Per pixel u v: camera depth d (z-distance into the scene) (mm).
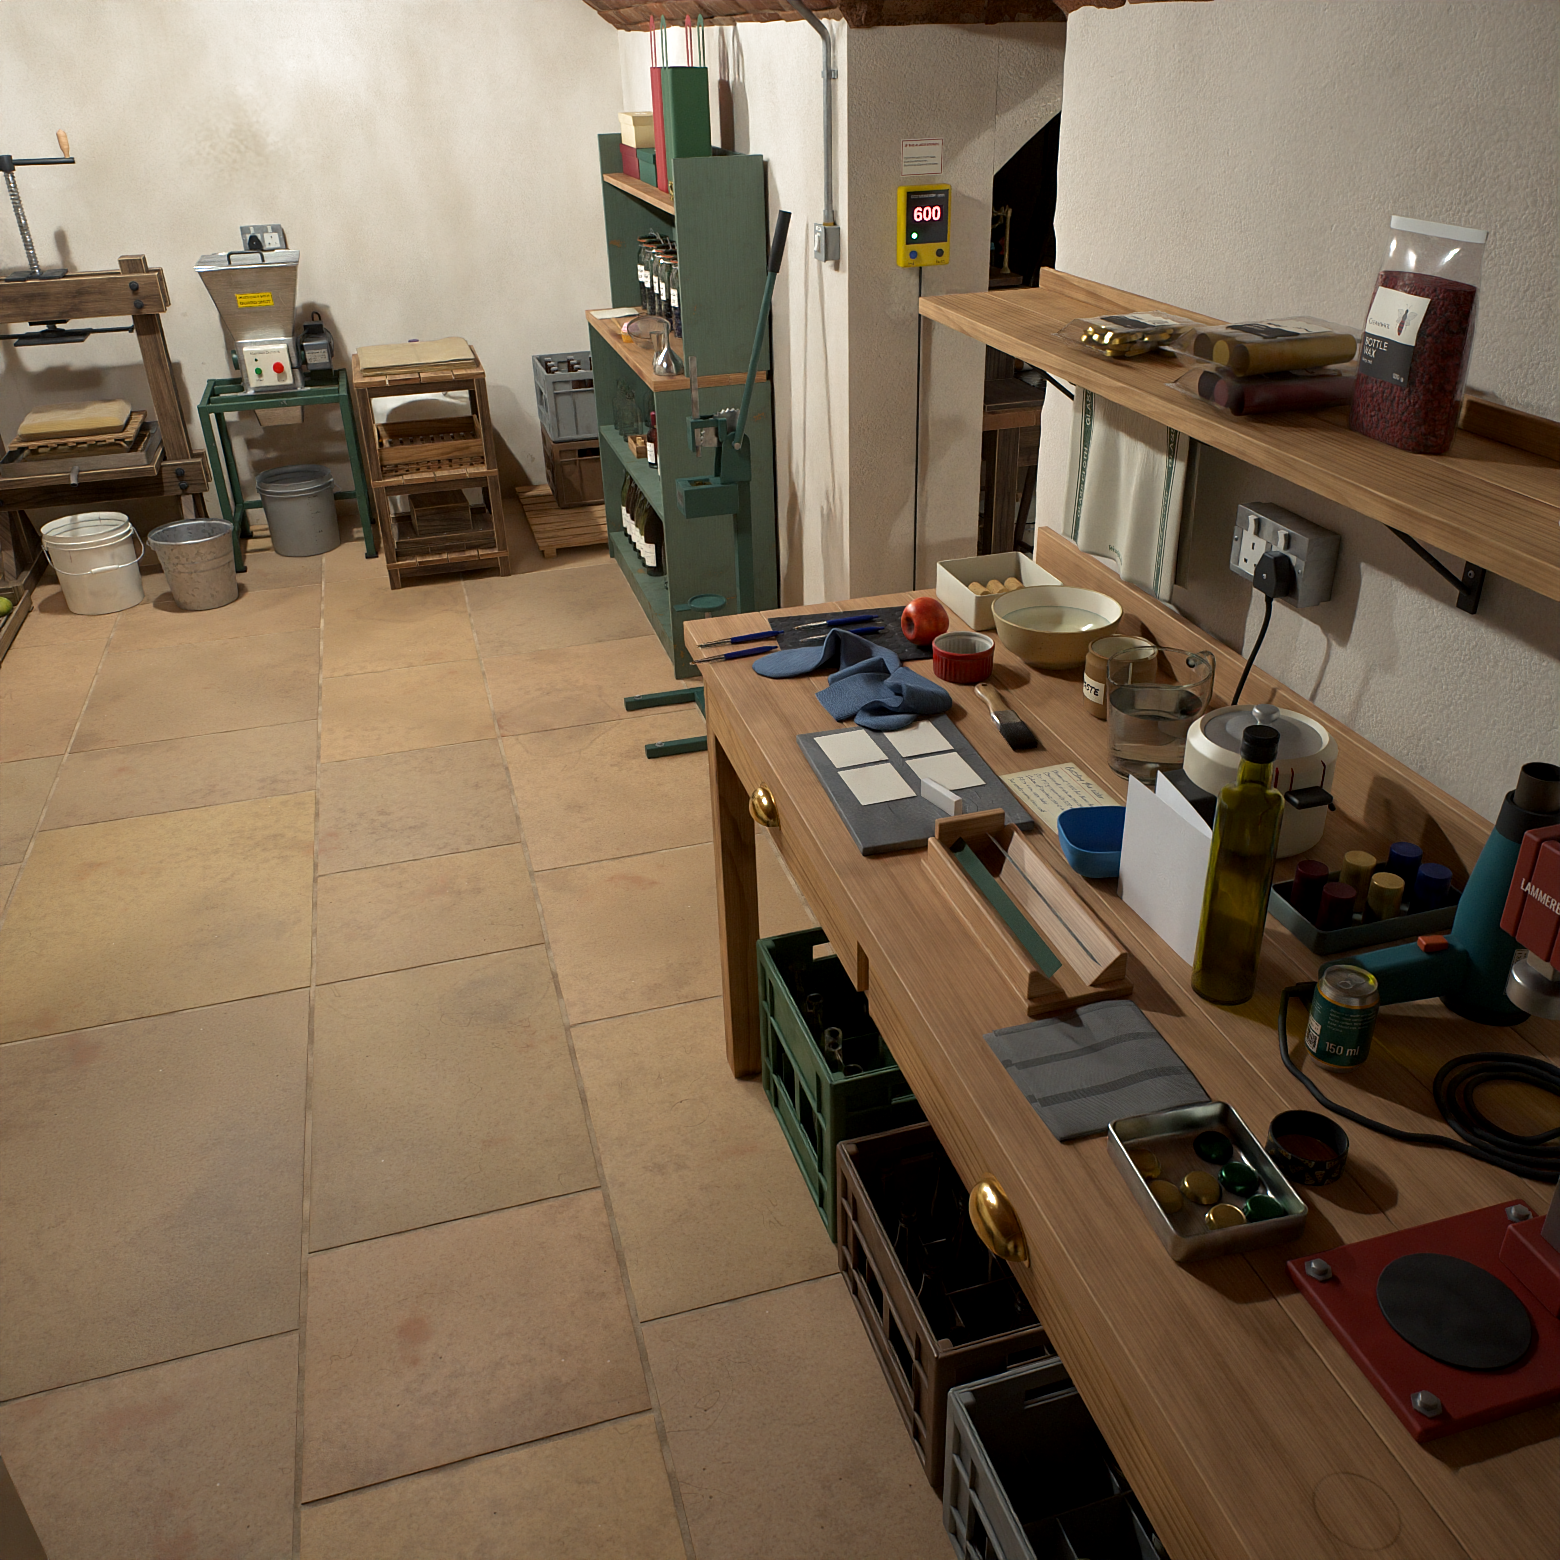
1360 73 1453
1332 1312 972
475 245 5398
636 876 3200
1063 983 1316
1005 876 1478
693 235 3604
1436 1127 1150
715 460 3605
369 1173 2378
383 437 5088
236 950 2979
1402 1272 998
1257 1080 1206
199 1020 2768
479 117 5201
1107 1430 1064
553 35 5147
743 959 2445
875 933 1418
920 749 1751
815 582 3769
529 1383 1998
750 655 2065
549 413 5356
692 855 3276
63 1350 2074
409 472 4805
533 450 5825
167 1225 2287
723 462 3539
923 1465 1842
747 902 2391
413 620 4666
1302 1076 1199
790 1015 2209
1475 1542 839
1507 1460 885
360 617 4703
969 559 2247
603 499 5574
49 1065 2658
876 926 1429
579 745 3804
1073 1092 1190
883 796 1645
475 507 5264
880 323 3188
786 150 3411
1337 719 1659
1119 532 1958
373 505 5742
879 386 3257
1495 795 1435
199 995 2840
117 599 4790
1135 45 1855
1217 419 1379
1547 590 997
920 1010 1304
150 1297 2157
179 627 4664
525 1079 2582
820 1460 1878
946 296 2060
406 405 5218
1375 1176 1103
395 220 5279
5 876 3275
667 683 4156
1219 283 1753
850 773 1699
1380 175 1451
